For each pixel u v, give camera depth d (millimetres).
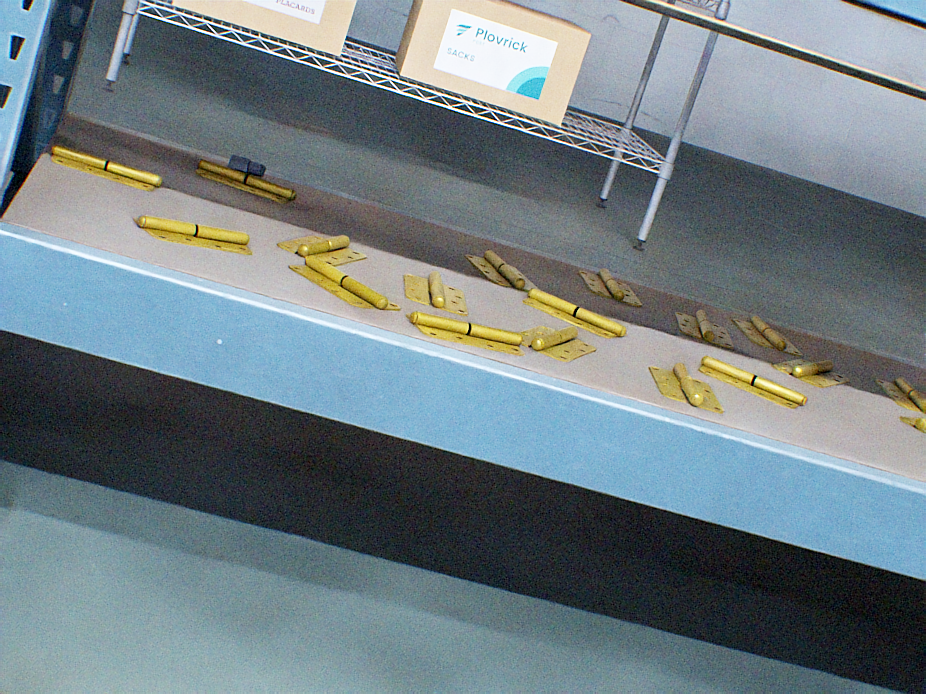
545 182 5643
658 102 8321
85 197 2104
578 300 2449
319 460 2425
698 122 8367
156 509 2078
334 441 2523
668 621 2262
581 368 2076
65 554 1882
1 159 1829
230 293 1900
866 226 7390
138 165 2375
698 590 2410
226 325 1902
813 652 2322
